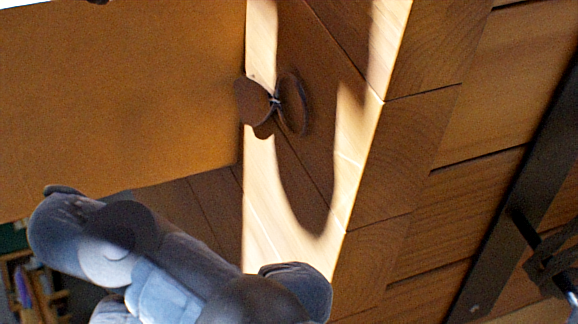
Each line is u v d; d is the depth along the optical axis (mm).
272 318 141
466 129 398
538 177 457
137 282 151
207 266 150
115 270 153
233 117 474
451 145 402
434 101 338
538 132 425
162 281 149
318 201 402
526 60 377
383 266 426
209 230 590
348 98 348
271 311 142
